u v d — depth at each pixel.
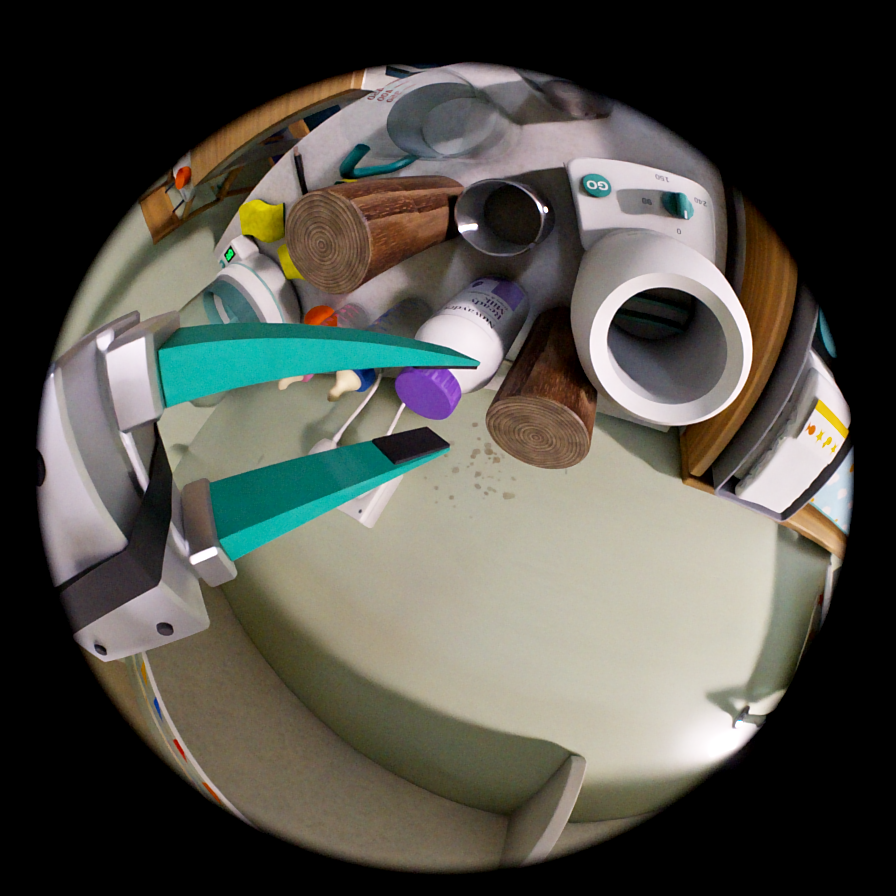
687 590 0.165
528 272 0.192
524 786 0.094
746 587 0.121
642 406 0.126
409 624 0.236
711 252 0.051
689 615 0.149
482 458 0.327
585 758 0.099
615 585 0.202
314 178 0.130
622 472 0.263
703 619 0.137
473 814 0.069
